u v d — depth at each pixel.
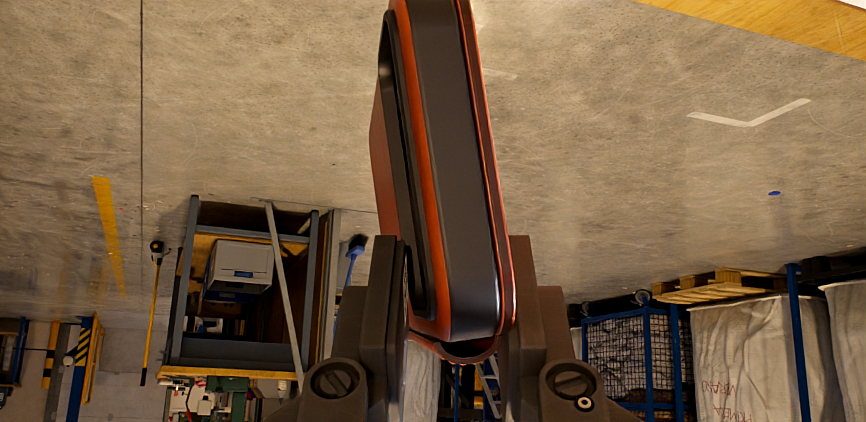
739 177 3.173
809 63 2.138
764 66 2.166
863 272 4.344
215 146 3.023
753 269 5.120
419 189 0.143
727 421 5.242
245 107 2.609
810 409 4.847
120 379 10.767
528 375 0.144
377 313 0.150
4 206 4.129
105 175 3.477
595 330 6.667
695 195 3.455
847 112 2.467
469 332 0.143
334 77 2.343
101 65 2.318
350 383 0.138
